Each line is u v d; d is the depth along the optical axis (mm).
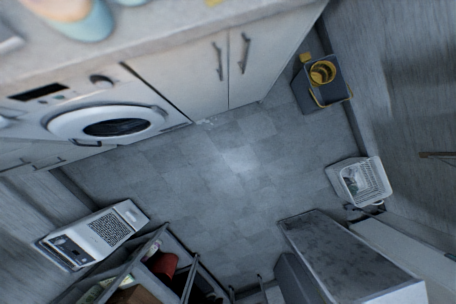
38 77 295
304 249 1035
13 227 766
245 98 937
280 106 1217
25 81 294
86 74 365
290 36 473
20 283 691
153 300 894
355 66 1032
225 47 421
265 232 1496
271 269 1623
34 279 733
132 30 288
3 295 637
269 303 1455
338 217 1573
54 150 723
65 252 752
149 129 837
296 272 1330
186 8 291
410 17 699
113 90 462
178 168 1228
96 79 376
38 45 275
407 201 1269
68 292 796
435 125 836
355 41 948
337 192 1448
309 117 1271
